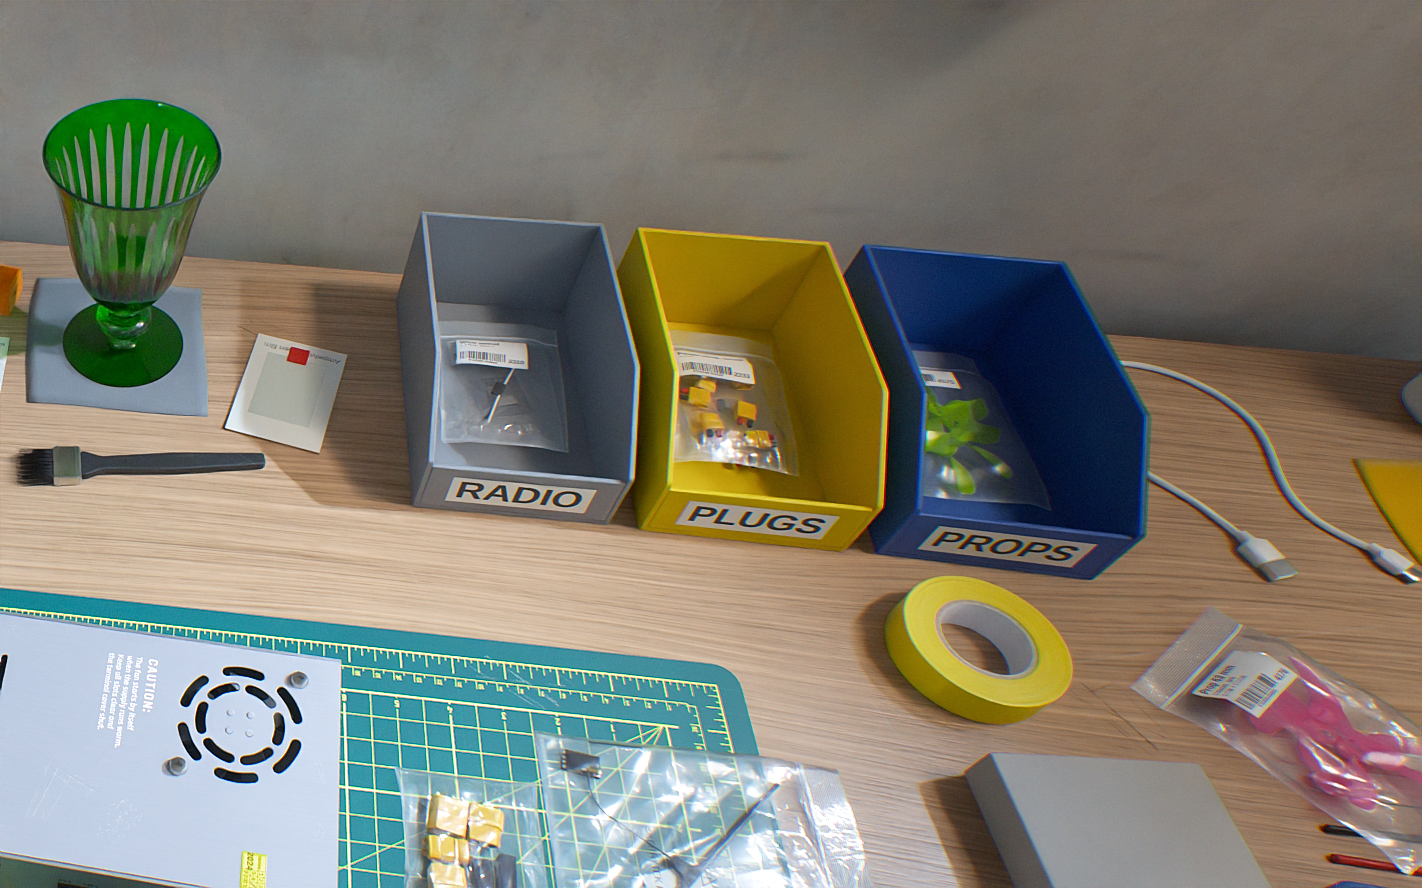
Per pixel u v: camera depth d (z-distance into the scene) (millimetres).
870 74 656
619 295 665
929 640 585
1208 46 616
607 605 625
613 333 665
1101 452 625
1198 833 516
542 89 694
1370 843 535
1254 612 611
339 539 656
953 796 554
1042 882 509
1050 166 681
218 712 535
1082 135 664
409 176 755
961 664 576
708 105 685
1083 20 616
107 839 500
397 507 669
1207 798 525
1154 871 506
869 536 647
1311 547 634
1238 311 734
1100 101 647
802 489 663
